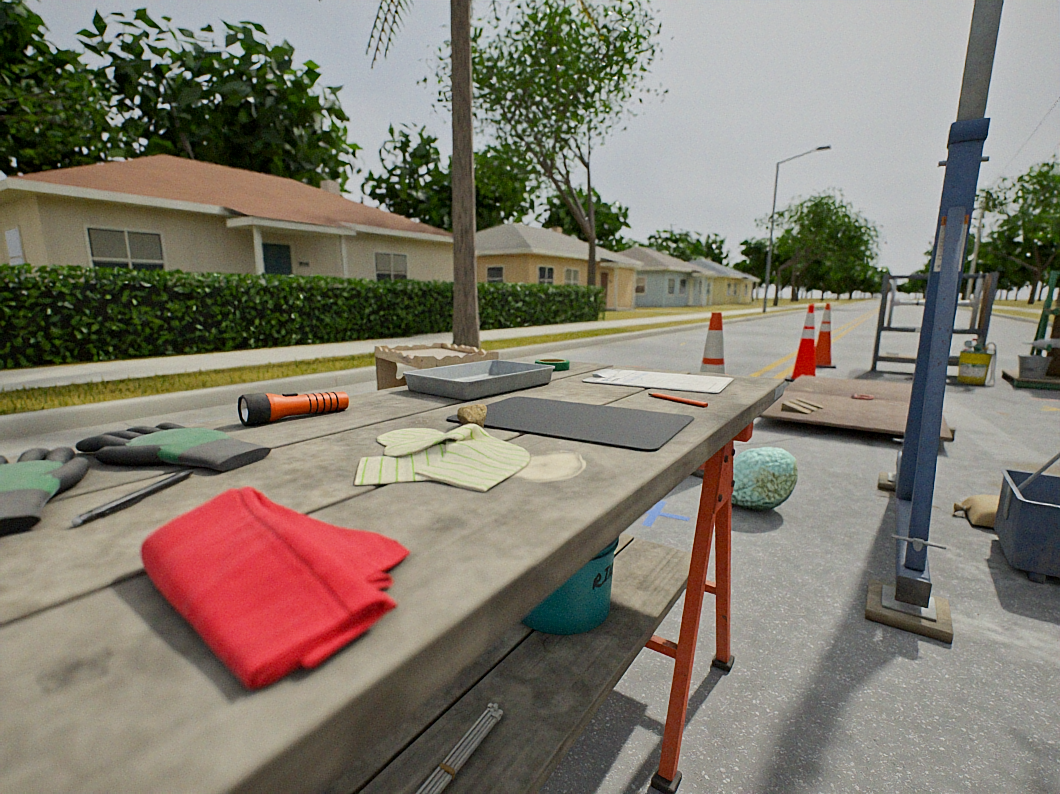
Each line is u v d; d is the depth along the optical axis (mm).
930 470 1691
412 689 309
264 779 235
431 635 320
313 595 318
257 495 440
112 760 232
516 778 769
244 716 256
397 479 576
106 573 387
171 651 303
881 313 7004
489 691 938
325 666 291
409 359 1841
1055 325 6085
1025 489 2165
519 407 946
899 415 4015
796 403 4211
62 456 586
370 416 885
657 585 1284
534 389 1152
